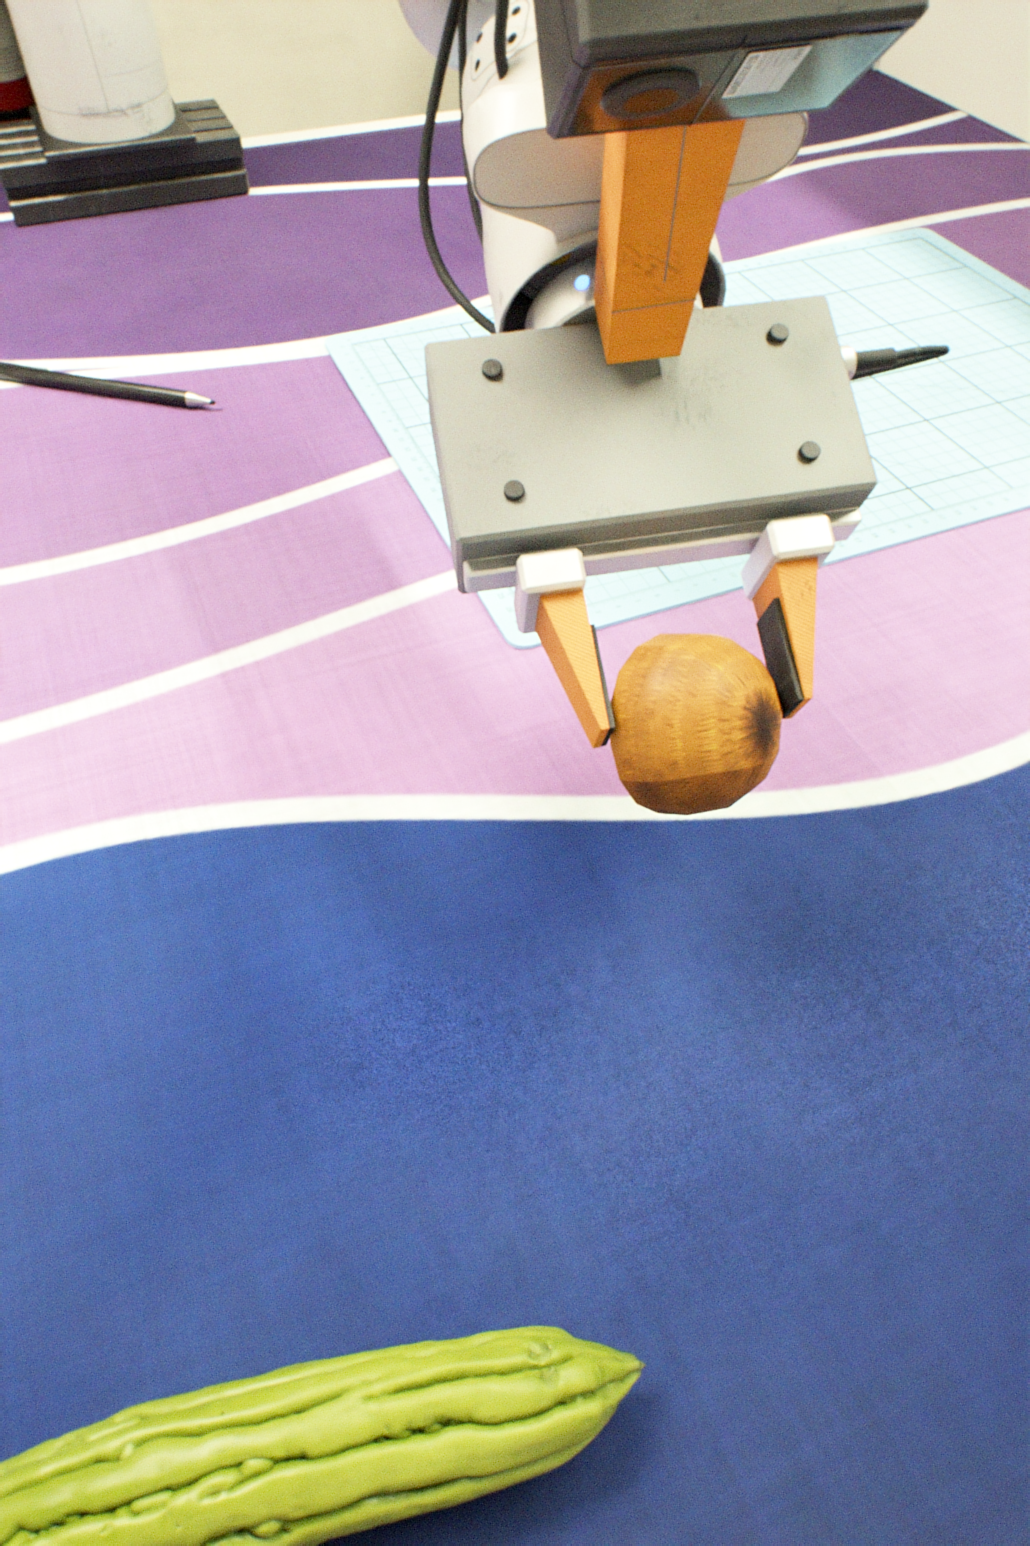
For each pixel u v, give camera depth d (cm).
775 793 39.0
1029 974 34.0
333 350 60.7
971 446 54.5
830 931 35.1
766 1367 26.5
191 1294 27.5
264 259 69.3
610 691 42.6
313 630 44.9
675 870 36.7
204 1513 21.4
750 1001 33.3
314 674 43.1
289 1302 27.4
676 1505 24.5
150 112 70.9
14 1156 29.8
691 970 34.0
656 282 27.1
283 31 128.1
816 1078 31.6
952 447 54.4
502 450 29.5
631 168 23.8
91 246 70.4
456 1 35.2
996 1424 25.7
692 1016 32.9
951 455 53.9
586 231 29.4
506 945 34.6
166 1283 27.6
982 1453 25.3
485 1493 23.0
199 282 67.0
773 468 29.7
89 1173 29.5
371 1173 29.6
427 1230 28.6
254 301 65.3
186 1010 32.9
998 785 39.4
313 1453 22.1
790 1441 25.4
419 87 138.7
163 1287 27.6
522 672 43.3
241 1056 31.9
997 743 40.8
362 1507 22.1
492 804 38.6
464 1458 22.5
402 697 42.2
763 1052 32.1
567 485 29.3
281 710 41.7
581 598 29.1
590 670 28.7
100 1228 28.5
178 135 71.6
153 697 42.1
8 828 37.6
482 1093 31.2
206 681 42.7
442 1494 22.6
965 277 67.9
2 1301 27.3
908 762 40.1
